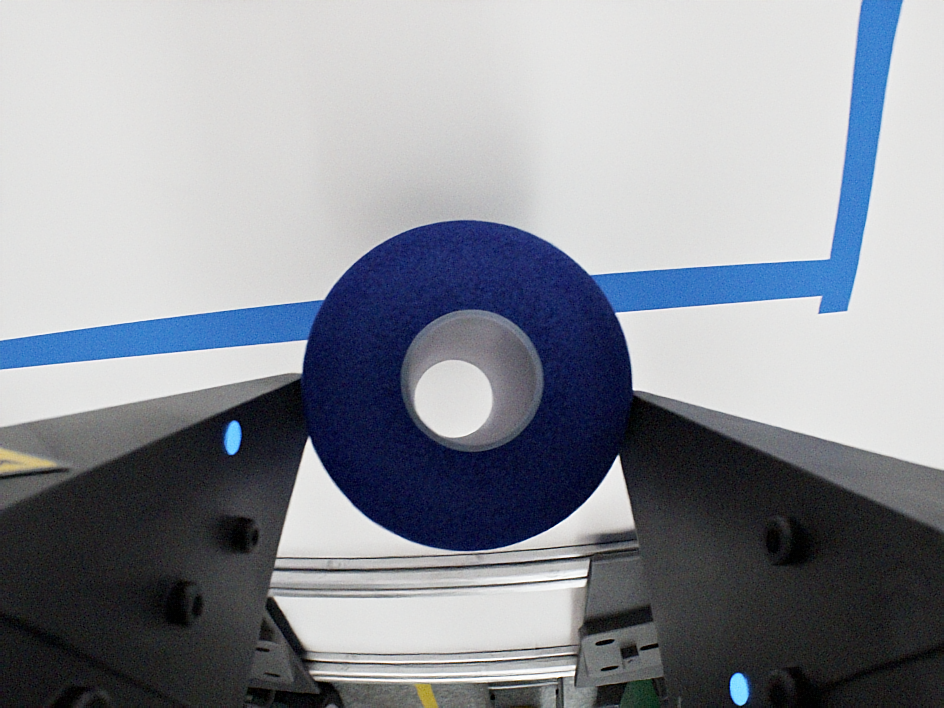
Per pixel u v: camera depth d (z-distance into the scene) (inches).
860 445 10.81
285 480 3.83
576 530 11.98
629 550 11.93
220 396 3.09
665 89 7.13
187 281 8.77
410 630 14.43
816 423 10.40
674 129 7.43
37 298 8.91
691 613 2.83
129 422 2.19
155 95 7.10
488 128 7.51
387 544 12.27
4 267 8.53
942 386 9.94
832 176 7.65
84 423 2.06
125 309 9.05
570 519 11.77
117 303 8.98
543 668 14.33
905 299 8.80
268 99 7.24
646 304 8.96
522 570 11.77
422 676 14.56
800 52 6.66
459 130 7.53
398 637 14.68
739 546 2.43
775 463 2.22
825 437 10.63
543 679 84.59
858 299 8.83
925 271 8.46
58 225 8.14
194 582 2.08
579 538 12.14
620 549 11.95
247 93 7.18
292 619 14.36
